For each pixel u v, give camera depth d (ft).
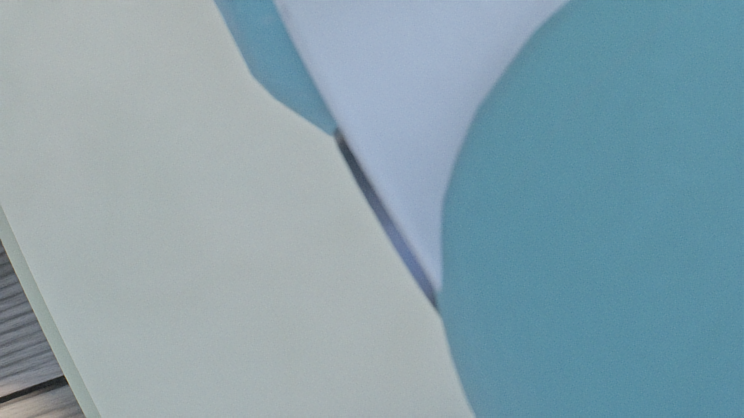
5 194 0.546
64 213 0.548
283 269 0.554
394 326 0.558
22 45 0.544
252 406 0.556
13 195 0.547
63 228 0.548
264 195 0.553
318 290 0.556
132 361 0.553
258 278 0.554
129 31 0.547
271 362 0.556
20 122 0.545
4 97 0.545
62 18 0.545
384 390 0.559
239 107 0.550
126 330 0.552
